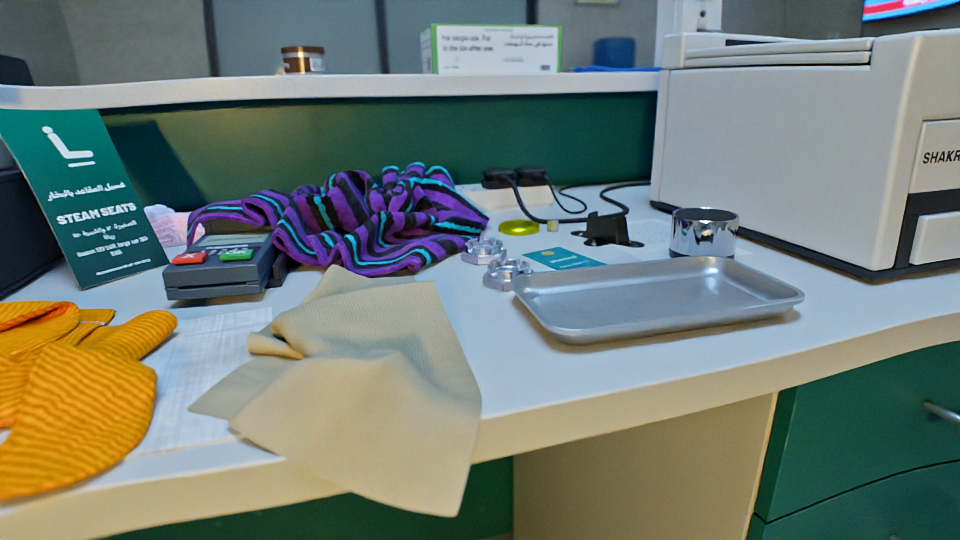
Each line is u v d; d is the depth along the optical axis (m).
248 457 0.263
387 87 0.751
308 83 0.719
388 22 3.206
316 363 0.288
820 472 0.445
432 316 0.385
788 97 0.534
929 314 0.405
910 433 0.476
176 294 0.445
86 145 0.555
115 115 0.747
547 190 0.811
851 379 0.421
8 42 2.166
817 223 0.518
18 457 0.252
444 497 0.269
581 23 3.474
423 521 1.118
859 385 0.427
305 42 3.099
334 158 0.861
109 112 0.744
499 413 0.297
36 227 0.533
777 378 0.359
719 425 0.492
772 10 3.891
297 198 0.572
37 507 0.233
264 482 0.264
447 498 0.268
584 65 3.560
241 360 0.357
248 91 0.699
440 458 0.278
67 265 0.572
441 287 0.489
